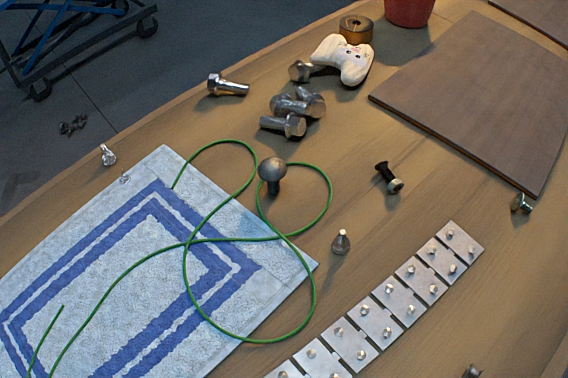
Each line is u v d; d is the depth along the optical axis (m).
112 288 0.389
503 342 0.338
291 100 0.517
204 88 0.584
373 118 0.530
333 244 0.415
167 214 0.446
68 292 0.387
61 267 0.406
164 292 0.388
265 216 0.445
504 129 0.499
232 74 0.601
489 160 0.467
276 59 0.619
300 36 0.657
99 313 0.373
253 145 0.510
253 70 0.604
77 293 0.386
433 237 0.418
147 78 1.916
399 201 0.448
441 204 0.443
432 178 0.466
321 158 0.492
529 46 0.626
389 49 0.627
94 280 0.396
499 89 0.550
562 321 0.339
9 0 1.391
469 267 0.393
